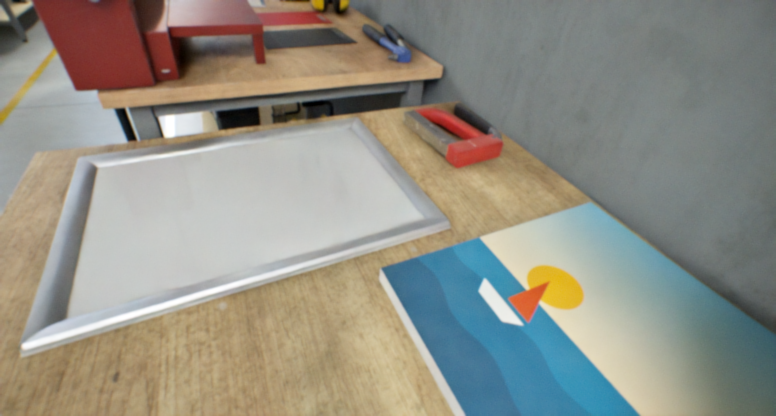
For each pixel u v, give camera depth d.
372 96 1.377
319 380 0.326
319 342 0.355
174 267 0.410
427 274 0.408
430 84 0.987
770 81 0.383
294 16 1.168
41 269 0.397
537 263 0.433
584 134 0.589
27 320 0.341
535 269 0.425
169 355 0.333
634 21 0.488
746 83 0.399
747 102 0.401
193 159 0.580
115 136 2.189
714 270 0.459
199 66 0.769
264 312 0.376
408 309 0.369
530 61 0.661
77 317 0.347
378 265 0.439
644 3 0.473
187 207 0.490
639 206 0.529
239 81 0.721
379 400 0.316
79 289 0.378
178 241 0.441
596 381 0.324
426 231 0.483
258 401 0.308
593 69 0.553
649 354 0.349
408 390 0.325
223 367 0.328
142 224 0.459
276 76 0.756
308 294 0.398
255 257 0.431
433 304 0.377
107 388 0.308
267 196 0.522
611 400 0.312
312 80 0.775
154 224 0.460
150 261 0.414
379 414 0.307
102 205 0.480
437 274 0.409
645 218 0.524
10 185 1.769
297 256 0.428
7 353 0.326
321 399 0.313
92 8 0.574
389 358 0.347
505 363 0.331
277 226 0.475
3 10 3.382
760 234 0.413
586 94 0.572
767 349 0.365
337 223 0.488
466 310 0.374
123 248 0.426
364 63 0.860
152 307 0.357
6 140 2.065
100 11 0.579
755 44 0.388
